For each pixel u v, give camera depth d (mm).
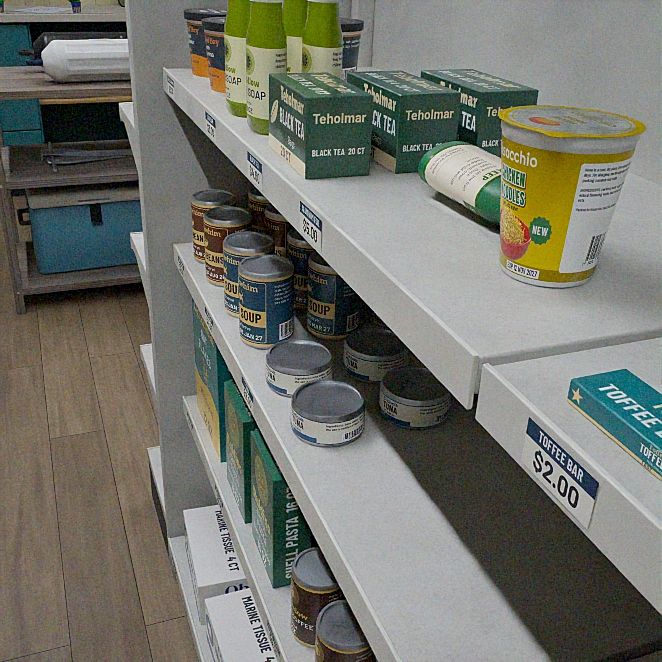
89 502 1976
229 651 1307
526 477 829
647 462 347
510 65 967
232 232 1194
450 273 542
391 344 1006
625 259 578
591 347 464
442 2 1099
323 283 1050
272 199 765
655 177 766
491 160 643
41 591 1708
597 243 515
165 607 1682
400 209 663
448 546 732
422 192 708
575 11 842
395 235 606
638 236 624
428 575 698
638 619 660
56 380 2491
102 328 2818
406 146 749
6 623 1627
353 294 1066
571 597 680
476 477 826
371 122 726
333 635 900
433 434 894
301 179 731
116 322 2864
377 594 676
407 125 740
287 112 757
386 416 911
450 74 838
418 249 581
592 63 828
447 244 592
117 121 4502
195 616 1498
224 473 1330
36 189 2893
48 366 2566
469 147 674
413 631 641
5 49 3747
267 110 866
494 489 809
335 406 871
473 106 771
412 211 659
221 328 1110
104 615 1656
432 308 491
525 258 521
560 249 508
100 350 2674
